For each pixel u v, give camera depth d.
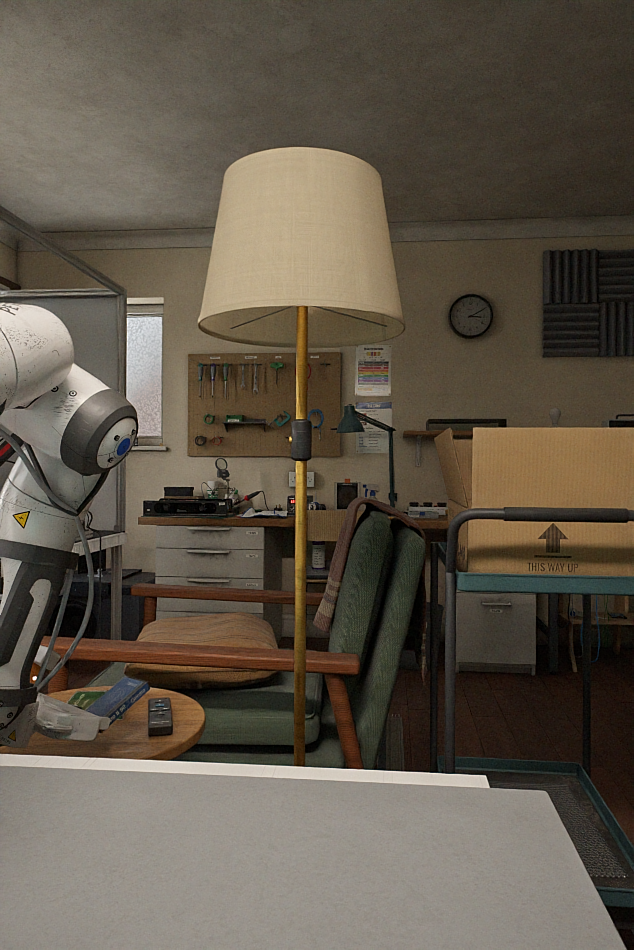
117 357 2.973
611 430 1.316
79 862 0.505
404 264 3.958
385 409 3.966
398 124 2.782
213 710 1.575
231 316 1.230
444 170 3.206
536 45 2.266
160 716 1.228
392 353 3.964
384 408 3.967
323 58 2.341
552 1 2.056
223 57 2.339
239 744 1.573
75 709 1.052
